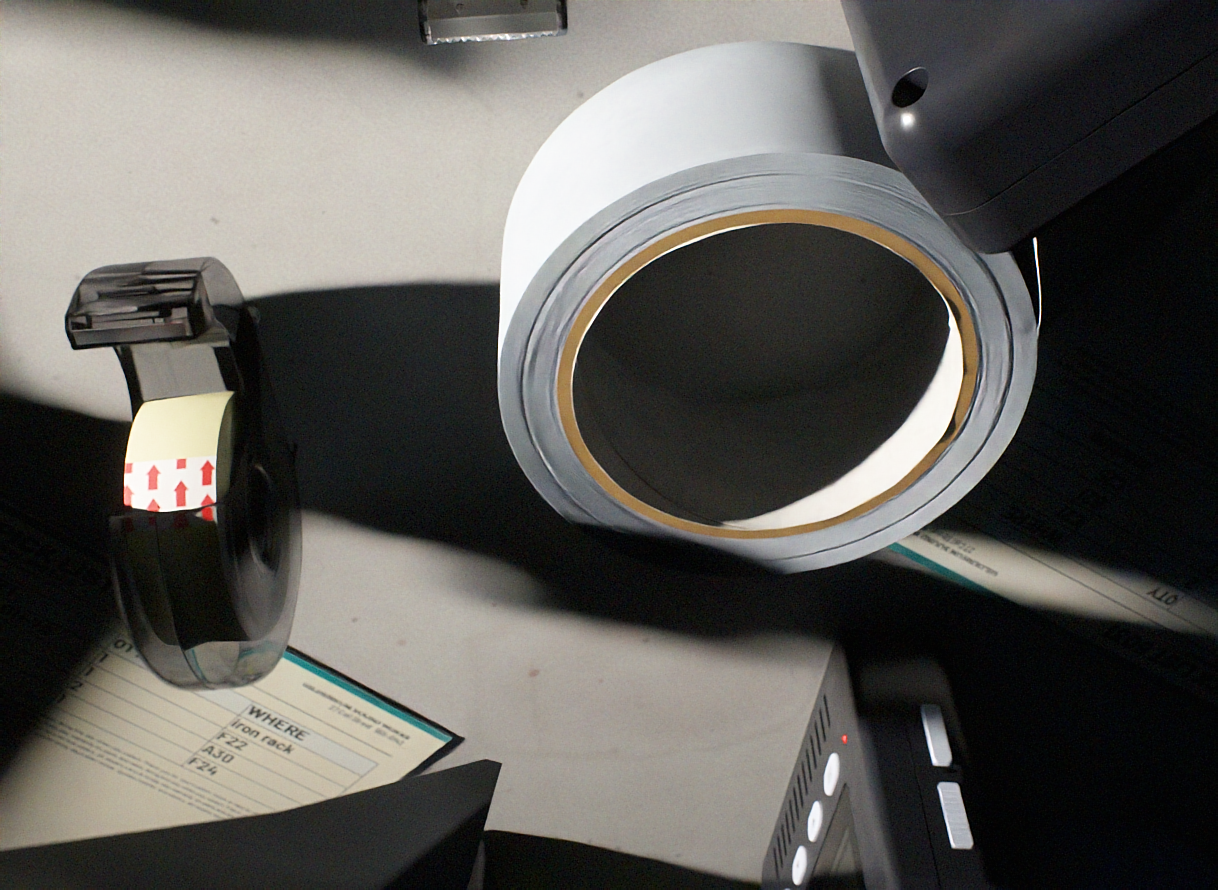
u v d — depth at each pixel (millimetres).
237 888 88
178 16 324
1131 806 506
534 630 445
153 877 85
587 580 433
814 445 376
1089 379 391
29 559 420
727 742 479
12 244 358
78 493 407
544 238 317
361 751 475
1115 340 383
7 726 463
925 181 248
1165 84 236
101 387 385
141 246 359
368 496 410
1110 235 365
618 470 353
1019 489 414
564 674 457
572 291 316
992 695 469
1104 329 381
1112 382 392
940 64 241
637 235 308
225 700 458
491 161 348
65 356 379
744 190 302
